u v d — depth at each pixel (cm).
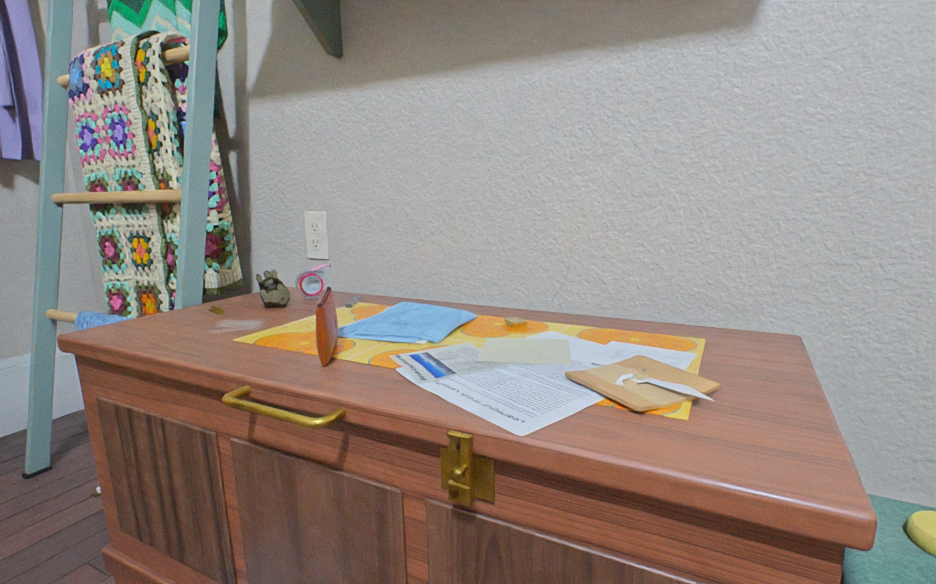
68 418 168.0
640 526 42.4
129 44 108.9
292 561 65.4
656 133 83.1
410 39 100.6
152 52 106.0
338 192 116.9
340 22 107.2
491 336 75.6
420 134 103.8
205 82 103.4
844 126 71.6
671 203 84.1
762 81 75.0
